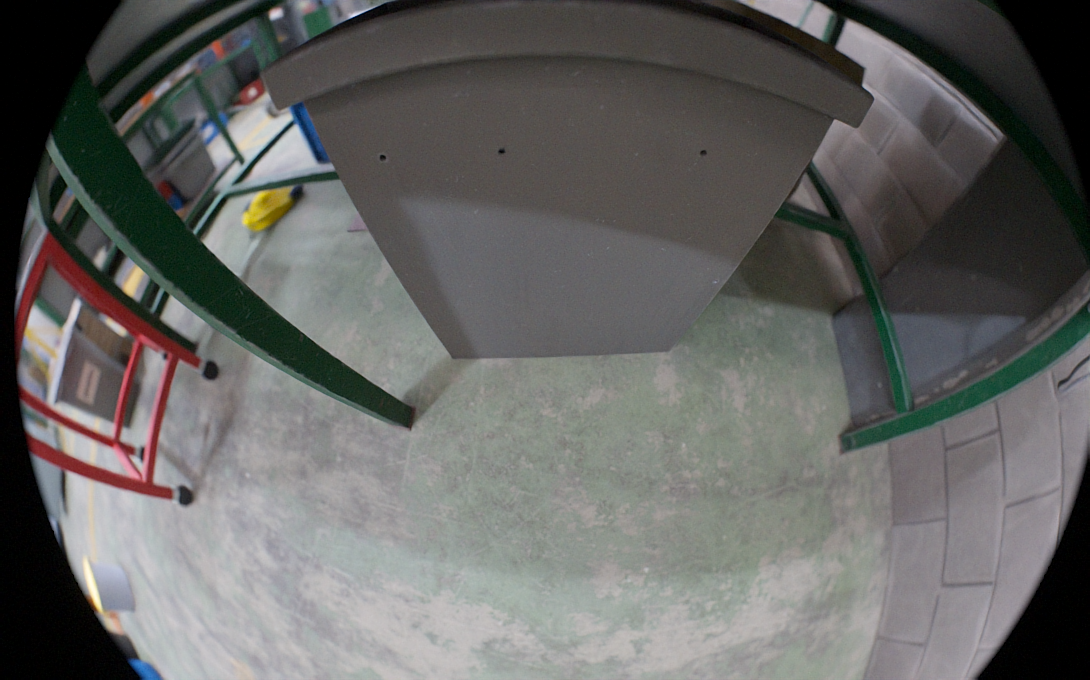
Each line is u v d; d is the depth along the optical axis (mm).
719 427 664
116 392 403
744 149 260
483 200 322
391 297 796
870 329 628
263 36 566
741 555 522
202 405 595
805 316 814
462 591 488
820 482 586
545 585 505
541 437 650
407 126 230
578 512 580
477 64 190
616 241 393
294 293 796
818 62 143
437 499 577
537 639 445
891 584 376
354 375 435
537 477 611
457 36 148
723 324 789
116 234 62
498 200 324
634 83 210
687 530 558
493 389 695
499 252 401
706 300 534
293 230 926
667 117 238
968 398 250
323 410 643
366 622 420
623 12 139
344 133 220
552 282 469
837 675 277
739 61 160
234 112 2072
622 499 593
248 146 1386
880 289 572
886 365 553
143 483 268
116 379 410
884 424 484
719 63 165
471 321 563
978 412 293
